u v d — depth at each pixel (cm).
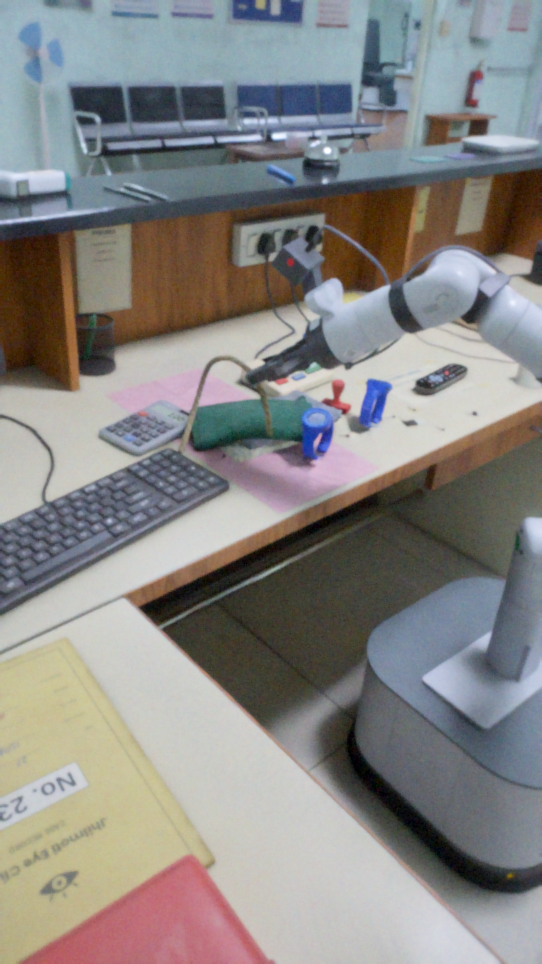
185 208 133.7
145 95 637.9
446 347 166.5
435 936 59.7
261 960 49.9
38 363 145.2
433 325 96.2
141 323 160.2
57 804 66.8
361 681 184.2
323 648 193.1
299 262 99.9
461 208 216.9
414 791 147.2
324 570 220.2
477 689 142.6
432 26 838.2
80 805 66.9
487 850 137.8
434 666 148.4
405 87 899.9
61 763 70.4
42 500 107.9
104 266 148.5
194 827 65.7
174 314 165.0
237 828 66.5
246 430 120.3
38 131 602.1
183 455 117.4
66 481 112.5
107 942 50.1
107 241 146.6
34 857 62.7
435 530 236.1
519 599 136.3
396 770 149.8
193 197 135.0
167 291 161.1
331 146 166.9
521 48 951.9
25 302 140.8
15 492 109.3
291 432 121.5
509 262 230.9
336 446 126.1
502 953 132.5
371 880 63.2
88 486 107.1
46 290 132.9
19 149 598.4
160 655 83.5
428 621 159.5
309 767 162.4
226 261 168.3
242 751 73.4
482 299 94.3
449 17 846.5
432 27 838.6
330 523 239.3
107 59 614.0
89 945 49.9
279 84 727.8
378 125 765.8
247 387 144.2
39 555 93.9
